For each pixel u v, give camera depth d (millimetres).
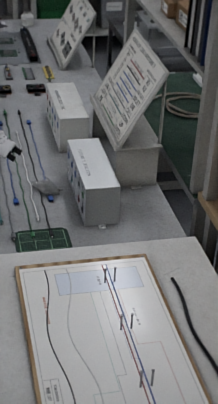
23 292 1940
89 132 2959
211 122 2410
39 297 1924
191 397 1644
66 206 2451
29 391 1659
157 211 2448
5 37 3907
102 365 1717
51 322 1840
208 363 1760
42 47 3814
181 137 2953
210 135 2437
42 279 1992
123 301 1924
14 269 2051
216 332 1858
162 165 3269
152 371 1640
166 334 1819
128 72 2626
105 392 1644
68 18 3761
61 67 3535
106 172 2365
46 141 2871
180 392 1655
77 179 2406
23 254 2116
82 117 2730
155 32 4068
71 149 2498
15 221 2357
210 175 2369
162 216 2421
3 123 2996
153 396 1641
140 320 1861
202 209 2604
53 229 2322
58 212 2416
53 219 2377
